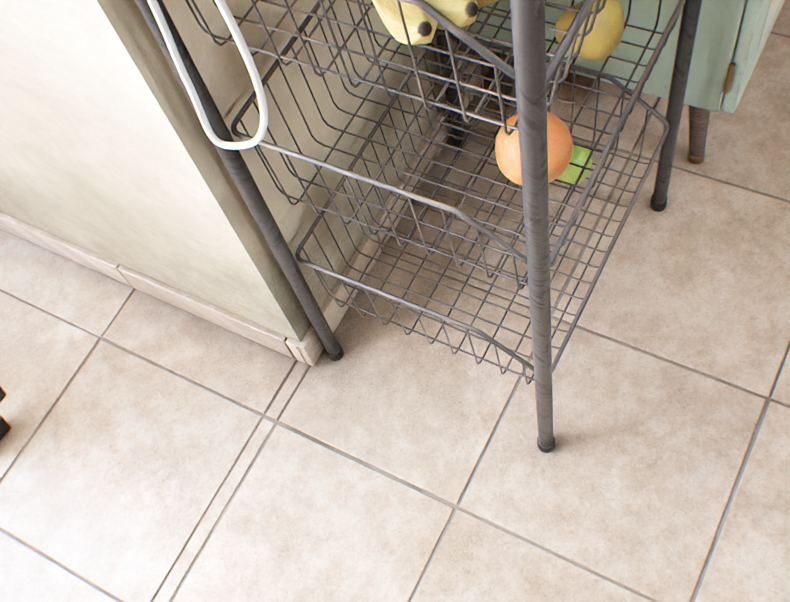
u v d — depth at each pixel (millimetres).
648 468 1137
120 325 1365
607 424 1172
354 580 1130
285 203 1053
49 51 808
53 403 1321
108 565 1191
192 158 863
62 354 1358
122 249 1261
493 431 1194
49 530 1228
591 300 1258
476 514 1146
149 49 757
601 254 1290
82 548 1208
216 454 1241
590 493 1134
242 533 1183
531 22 504
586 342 1230
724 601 1050
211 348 1320
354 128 1141
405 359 1262
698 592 1060
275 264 1084
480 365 1239
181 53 742
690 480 1121
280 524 1180
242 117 913
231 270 1100
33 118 979
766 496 1097
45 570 1202
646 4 1068
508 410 1203
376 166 1240
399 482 1181
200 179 895
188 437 1260
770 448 1123
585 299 1036
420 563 1127
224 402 1276
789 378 1161
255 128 941
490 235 778
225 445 1245
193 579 1164
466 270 1313
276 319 1187
